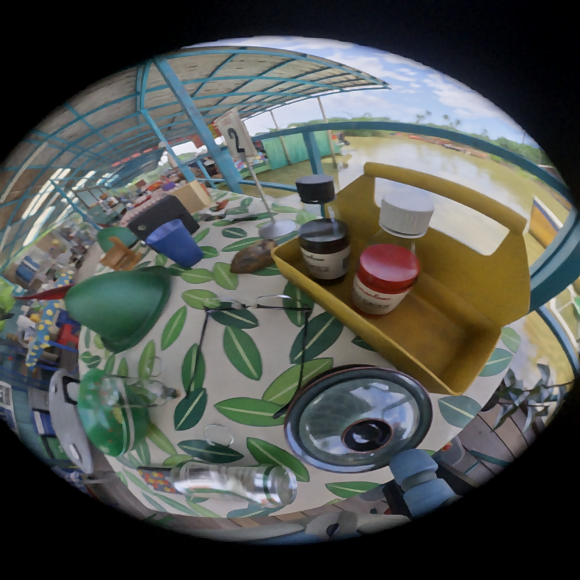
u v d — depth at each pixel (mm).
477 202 52
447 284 123
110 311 211
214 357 196
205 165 4666
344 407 81
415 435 60
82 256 4396
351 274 215
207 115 2594
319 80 890
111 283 223
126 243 508
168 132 2937
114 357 233
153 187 7025
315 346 178
